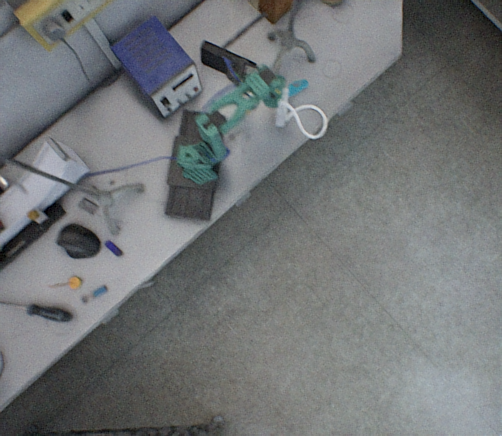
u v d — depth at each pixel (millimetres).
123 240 984
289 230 1725
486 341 1683
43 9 683
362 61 1047
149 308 1679
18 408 1625
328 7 1063
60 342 954
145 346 1661
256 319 1680
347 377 1658
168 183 955
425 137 1782
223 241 1716
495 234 1737
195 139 968
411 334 1682
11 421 1619
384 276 1709
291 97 1032
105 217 910
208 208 955
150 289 1688
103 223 988
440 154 1774
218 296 1689
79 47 883
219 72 1037
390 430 1637
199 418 1631
